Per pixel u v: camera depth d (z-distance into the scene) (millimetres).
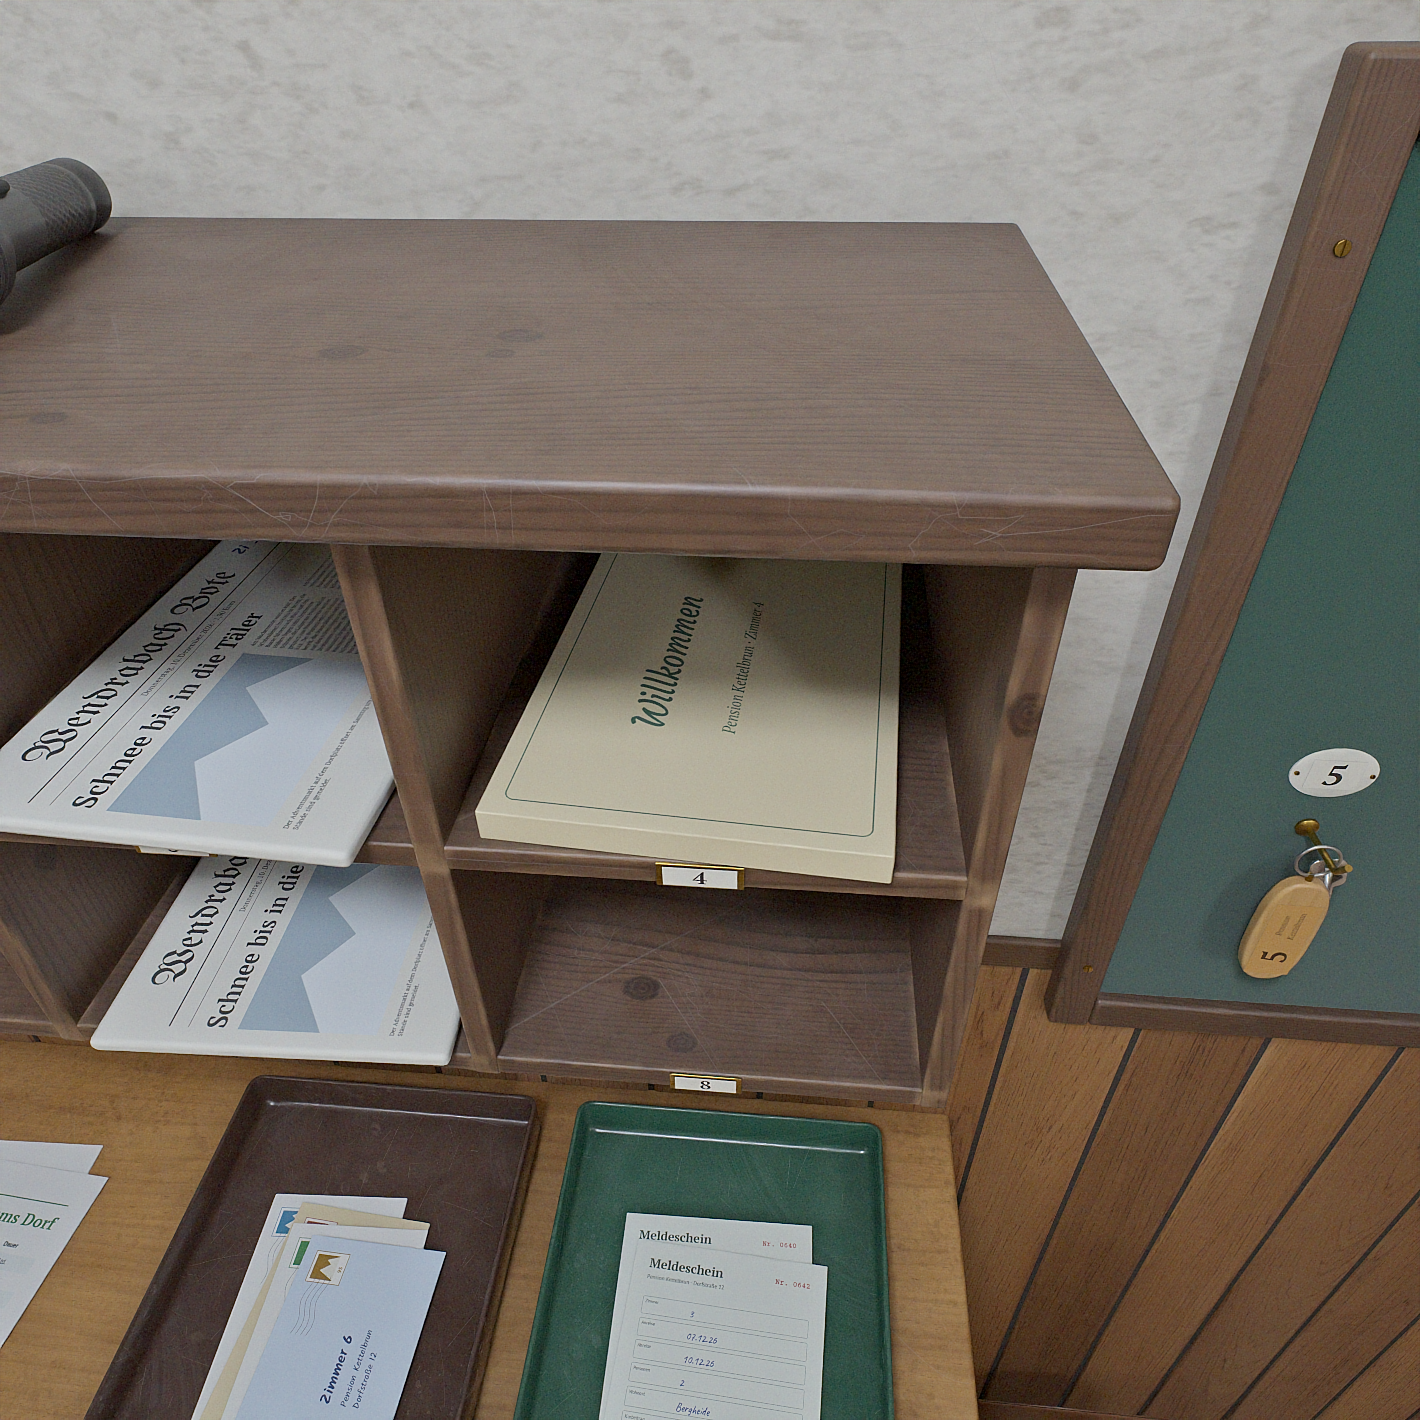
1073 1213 975
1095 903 677
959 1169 944
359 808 374
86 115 458
